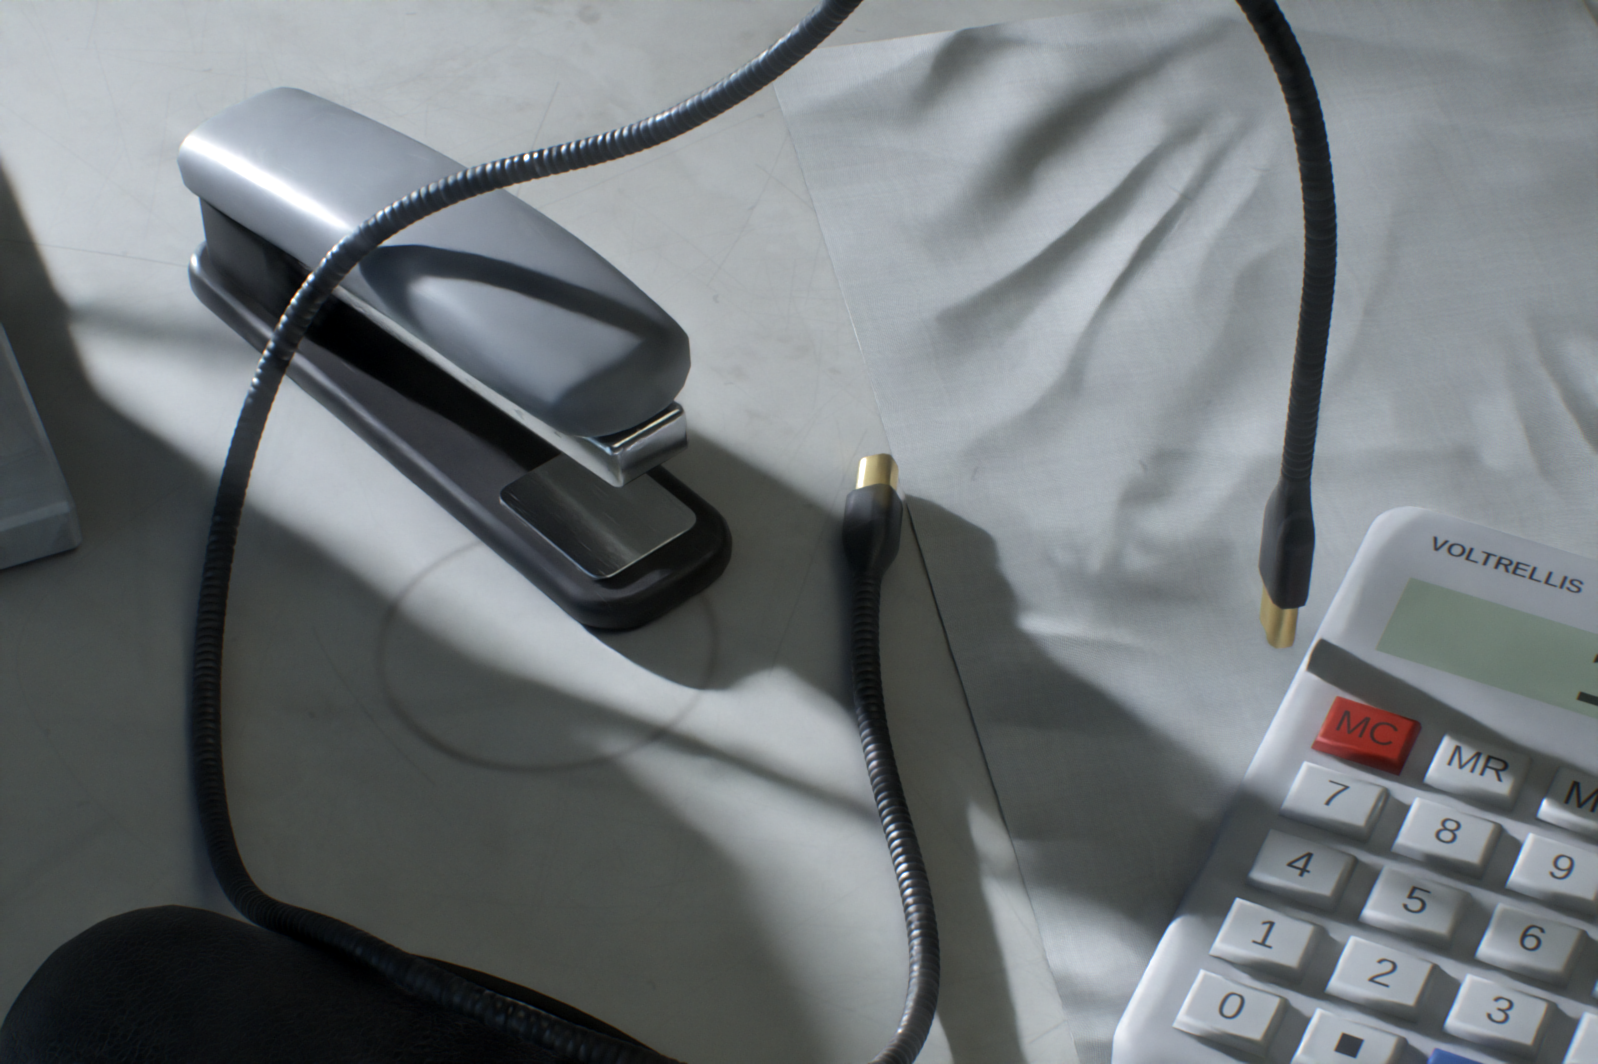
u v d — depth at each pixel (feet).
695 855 2.374
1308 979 2.231
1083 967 2.301
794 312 2.725
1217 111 2.871
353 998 2.130
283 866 2.374
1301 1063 2.186
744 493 2.597
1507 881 2.271
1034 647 2.488
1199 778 2.405
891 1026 2.277
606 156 2.431
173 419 2.662
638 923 2.336
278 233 2.586
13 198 2.836
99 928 2.184
